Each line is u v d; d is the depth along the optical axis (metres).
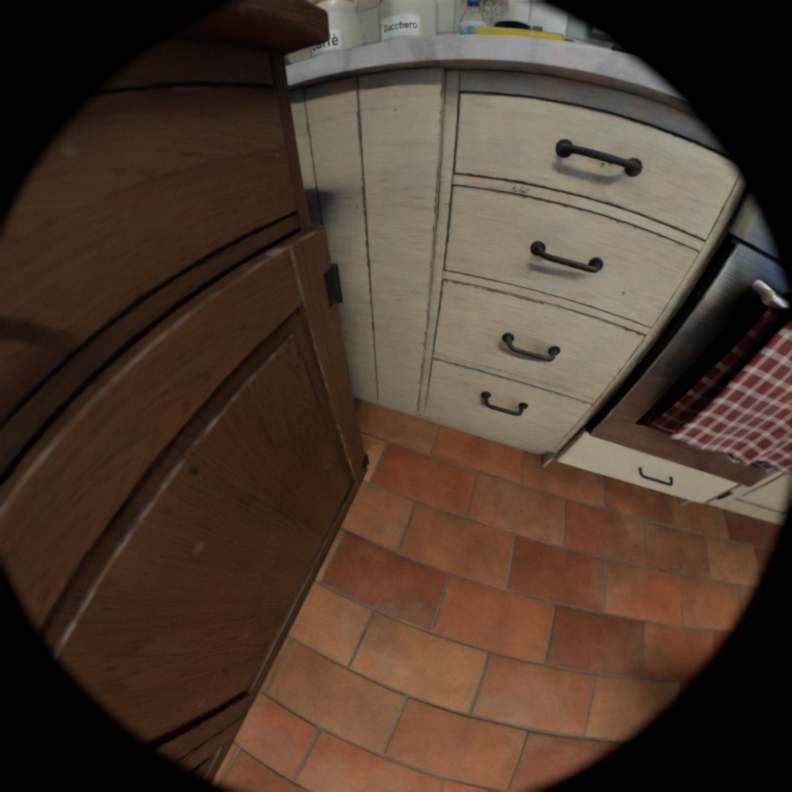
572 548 0.598
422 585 0.580
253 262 0.189
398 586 0.581
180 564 0.175
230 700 0.280
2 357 0.060
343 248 0.482
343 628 0.517
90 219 0.080
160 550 0.155
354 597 0.566
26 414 0.076
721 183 0.158
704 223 0.202
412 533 0.668
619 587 0.504
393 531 0.674
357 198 0.396
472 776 0.279
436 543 0.647
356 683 0.434
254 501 0.266
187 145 0.108
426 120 0.271
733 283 0.203
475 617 0.519
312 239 0.234
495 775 0.274
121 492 0.121
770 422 0.227
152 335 0.131
